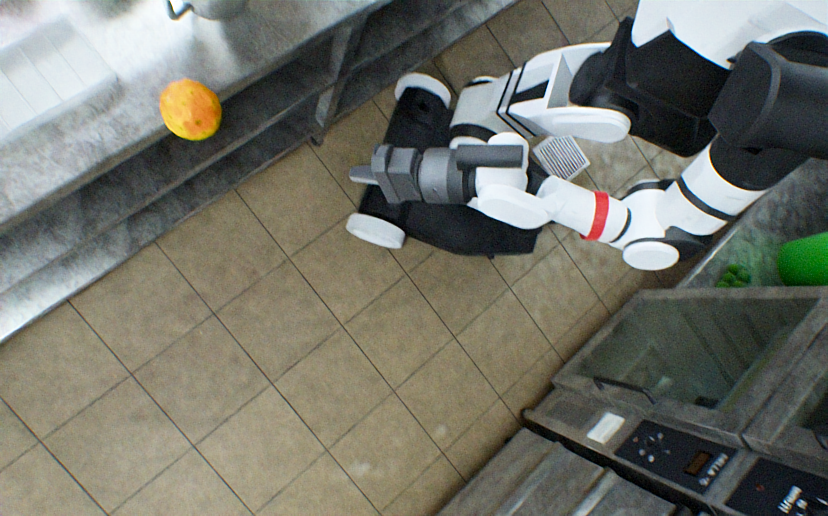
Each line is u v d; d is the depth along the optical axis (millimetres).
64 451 1387
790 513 849
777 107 459
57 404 1391
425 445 1694
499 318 1814
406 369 1696
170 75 707
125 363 1450
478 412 1761
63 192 674
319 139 1573
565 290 1906
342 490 1601
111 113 680
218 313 1535
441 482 1700
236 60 735
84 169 665
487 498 1454
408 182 749
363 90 1501
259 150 1396
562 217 731
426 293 1739
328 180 1669
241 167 1378
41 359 1389
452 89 1835
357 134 1712
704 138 899
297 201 1633
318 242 1643
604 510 1135
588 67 889
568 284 1912
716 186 584
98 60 681
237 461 1517
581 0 2042
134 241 1285
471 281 1793
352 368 1642
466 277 1788
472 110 1111
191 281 1520
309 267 1628
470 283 1791
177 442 1473
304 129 1439
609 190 2004
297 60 1116
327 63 1136
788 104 459
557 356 1872
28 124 650
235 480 1511
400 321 1703
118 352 1446
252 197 1593
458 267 1782
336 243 1660
